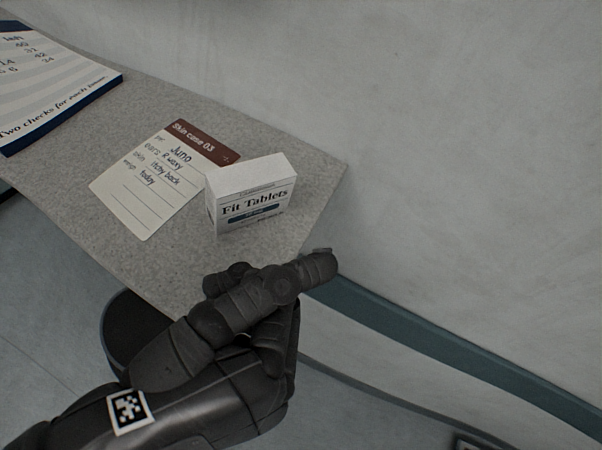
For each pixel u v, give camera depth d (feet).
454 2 0.656
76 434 0.292
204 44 1.122
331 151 1.267
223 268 0.910
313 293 2.105
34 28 1.446
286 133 1.288
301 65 1.035
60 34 1.426
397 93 0.955
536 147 0.817
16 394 2.730
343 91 1.043
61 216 0.865
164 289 0.834
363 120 1.094
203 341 0.382
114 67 1.362
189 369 0.361
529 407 2.159
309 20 0.889
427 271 1.516
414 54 0.827
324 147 1.268
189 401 0.340
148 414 0.317
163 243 0.909
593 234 0.901
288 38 0.972
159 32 1.151
